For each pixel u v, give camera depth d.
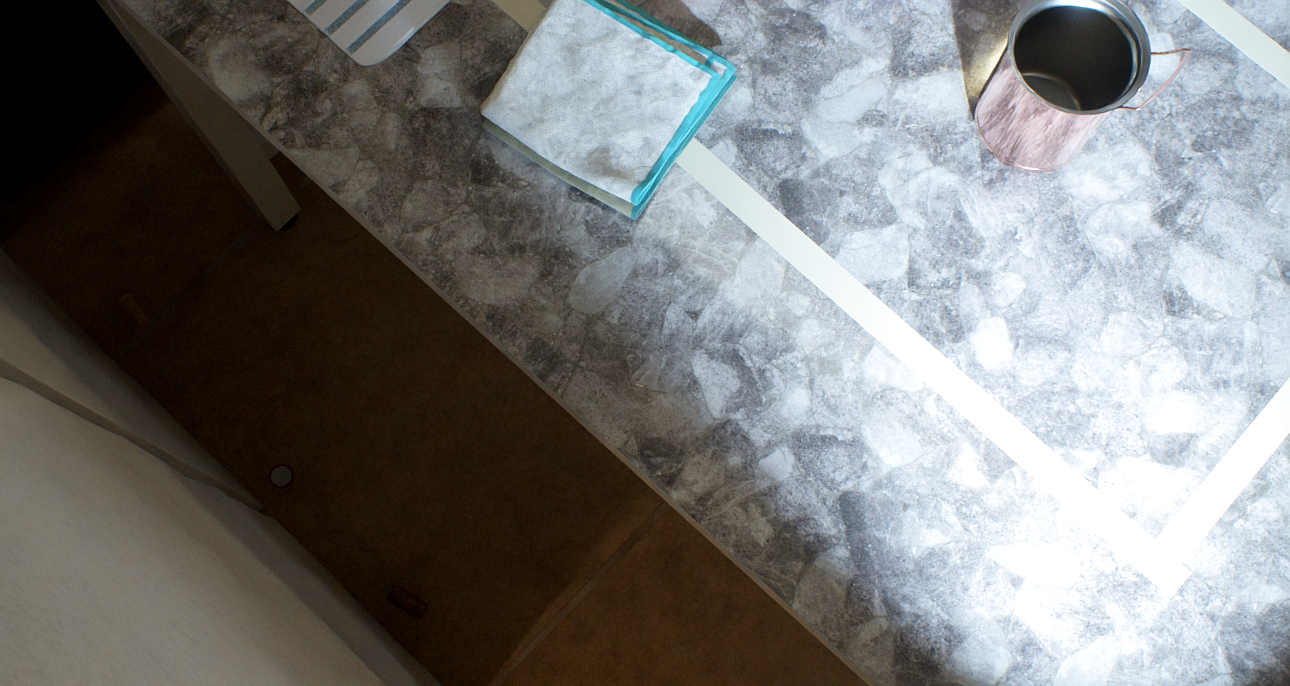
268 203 1.667
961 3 1.027
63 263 1.747
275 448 1.694
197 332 1.729
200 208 1.768
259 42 1.011
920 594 0.920
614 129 0.978
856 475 0.939
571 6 1.000
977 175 0.994
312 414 1.705
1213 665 0.912
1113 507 0.936
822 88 1.008
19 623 0.495
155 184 1.775
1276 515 0.937
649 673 1.636
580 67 0.989
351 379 1.717
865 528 0.931
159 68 1.302
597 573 1.666
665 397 0.950
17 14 1.444
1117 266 0.979
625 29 0.997
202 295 1.740
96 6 1.532
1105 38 0.930
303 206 1.771
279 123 0.995
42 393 1.058
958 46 1.018
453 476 1.689
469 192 0.985
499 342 0.958
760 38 1.017
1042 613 0.919
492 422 1.706
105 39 1.584
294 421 1.703
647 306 0.966
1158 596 0.922
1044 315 0.969
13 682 0.452
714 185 0.989
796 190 0.989
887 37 1.019
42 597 0.547
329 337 1.730
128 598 0.672
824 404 0.951
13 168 1.622
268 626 0.952
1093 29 0.932
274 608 1.051
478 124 0.997
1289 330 0.969
